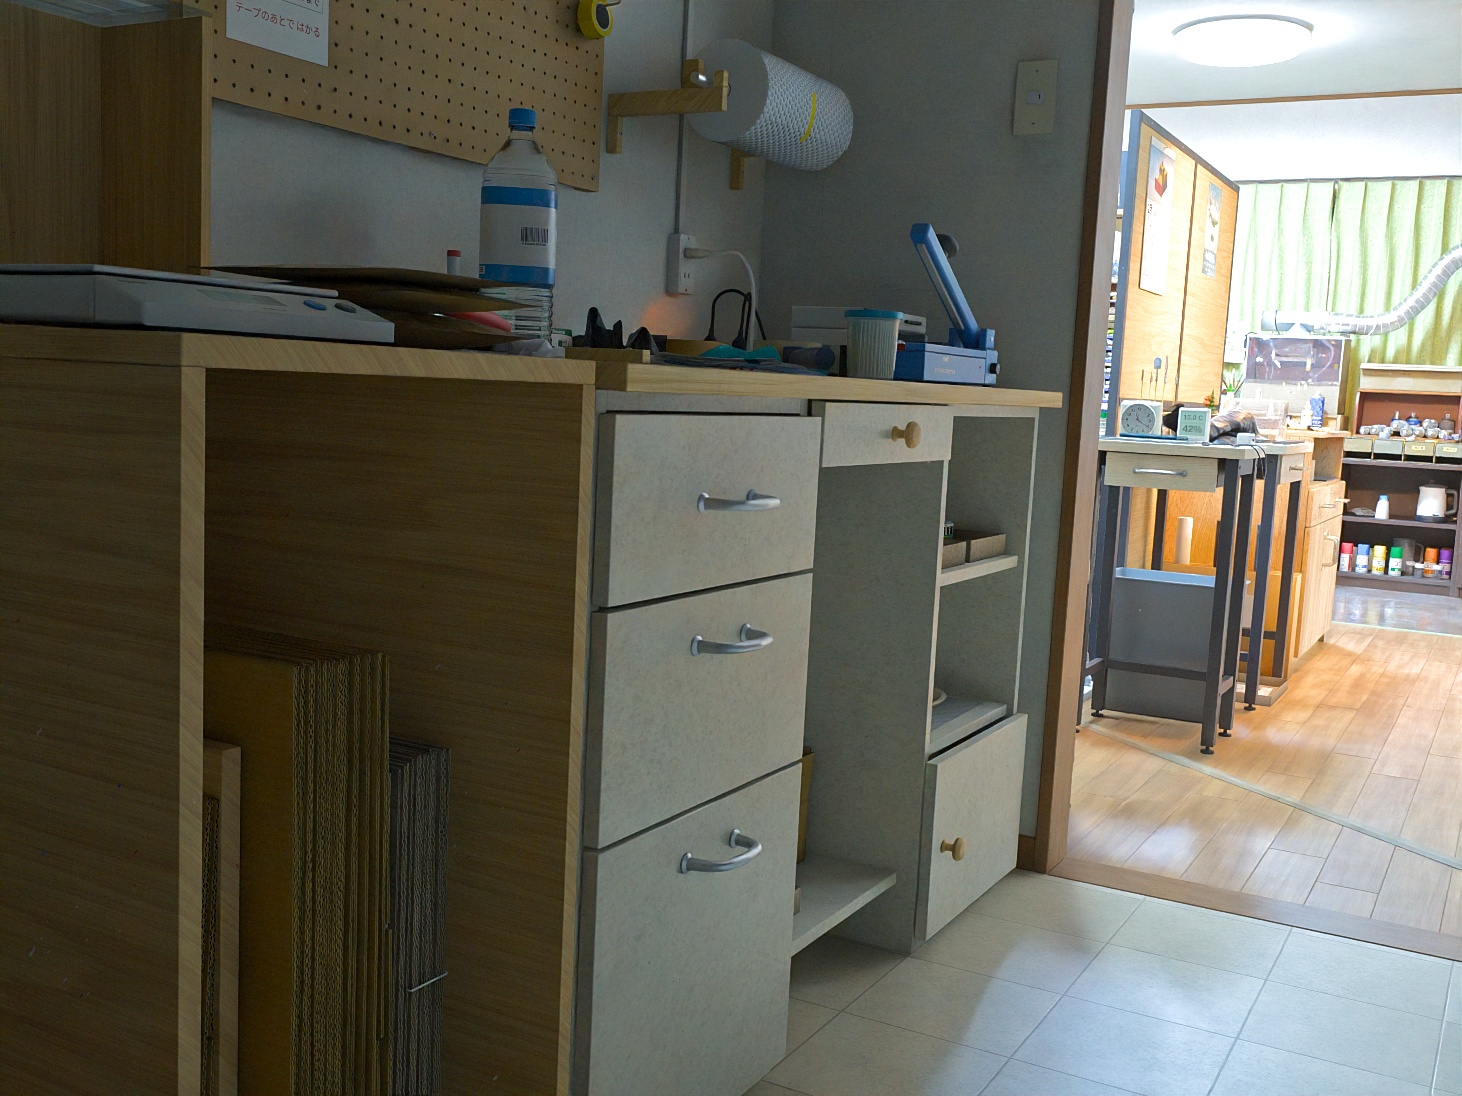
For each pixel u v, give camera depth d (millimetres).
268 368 913
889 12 2510
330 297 1148
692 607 1408
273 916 1084
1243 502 3533
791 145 2265
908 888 2097
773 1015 1665
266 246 1650
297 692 1060
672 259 2386
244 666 1077
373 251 1799
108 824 920
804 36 2591
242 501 1420
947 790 2109
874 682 2098
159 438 868
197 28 1345
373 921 1143
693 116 2188
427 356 1040
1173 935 2229
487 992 1316
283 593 1403
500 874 1297
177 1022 903
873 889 2031
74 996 951
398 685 1339
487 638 1283
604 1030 1345
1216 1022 1920
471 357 1083
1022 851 2503
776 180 2641
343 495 1354
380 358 999
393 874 1247
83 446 903
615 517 1274
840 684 2125
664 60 2324
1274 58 6148
